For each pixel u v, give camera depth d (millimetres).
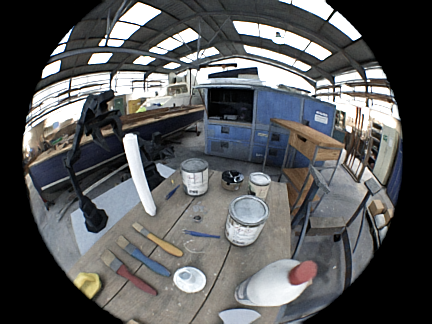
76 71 2794
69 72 2207
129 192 764
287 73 8953
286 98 1791
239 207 312
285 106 1855
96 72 4706
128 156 296
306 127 1333
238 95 2850
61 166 700
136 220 370
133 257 231
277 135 2108
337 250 548
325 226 663
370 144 1083
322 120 1639
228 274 225
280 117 1965
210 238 343
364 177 1582
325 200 1362
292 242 710
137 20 2308
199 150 3101
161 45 5777
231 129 2385
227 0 1923
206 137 2651
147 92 10776
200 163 528
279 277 81
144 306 83
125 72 7639
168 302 123
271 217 409
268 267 113
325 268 439
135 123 1579
